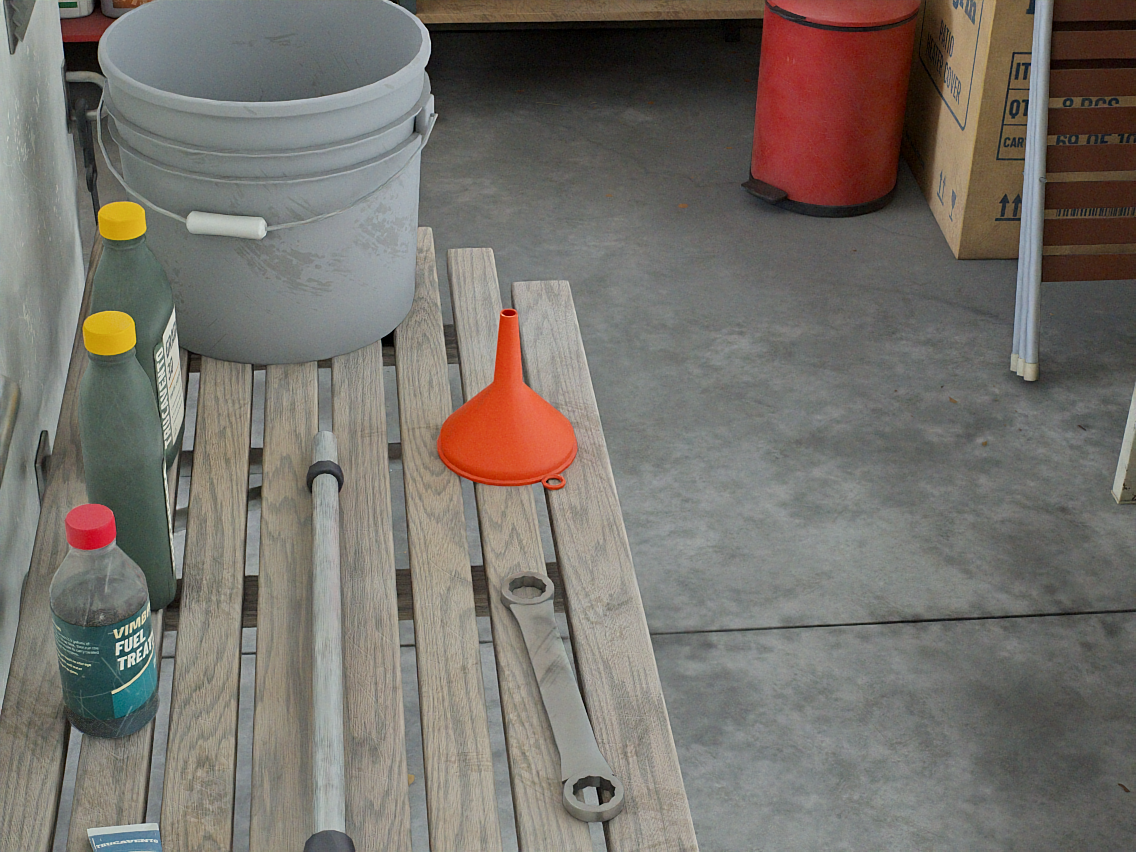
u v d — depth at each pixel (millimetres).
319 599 1535
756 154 3957
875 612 2845
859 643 2784
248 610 1616
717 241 3808
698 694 2682
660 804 1395
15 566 1684
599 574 1619
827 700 2679
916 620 2834
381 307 1909
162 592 1551
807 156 3847
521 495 1711
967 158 3675
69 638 1386
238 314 1851
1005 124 3619
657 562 2932
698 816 2485
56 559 1616
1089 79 3267
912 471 3155
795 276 3697
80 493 1696
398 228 1885
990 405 3330
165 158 1779
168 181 1792
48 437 1852
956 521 3042
